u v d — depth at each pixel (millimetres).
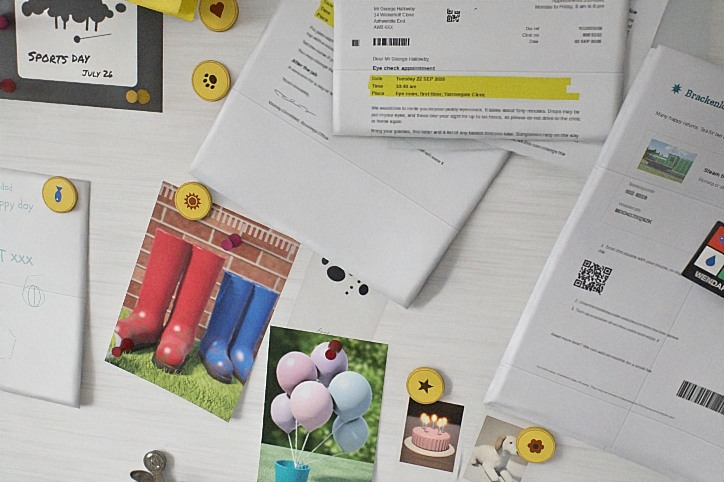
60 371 588
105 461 607
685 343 499
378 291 525
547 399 522
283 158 514
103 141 540
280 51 497
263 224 534
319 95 501
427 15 474
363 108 490
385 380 545
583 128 470
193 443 588
